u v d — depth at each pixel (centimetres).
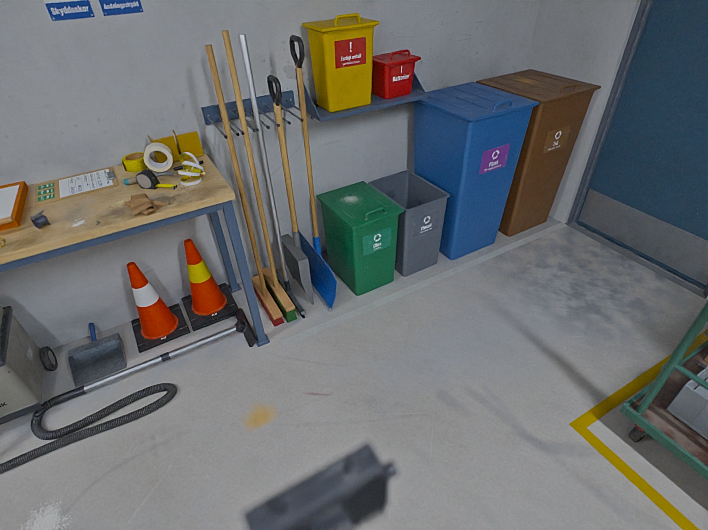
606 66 239.5
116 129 185.2
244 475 167.2
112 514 157.6
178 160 192.7
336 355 213.6
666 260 253.8
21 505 161.6
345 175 259.4
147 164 181.1
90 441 181.6
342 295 249.6
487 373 201.1
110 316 231.9
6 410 180.3
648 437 172.7
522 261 268.2
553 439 173.7
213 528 152.4
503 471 164.2
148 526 153.8
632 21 222.2
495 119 217.3
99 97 175.9
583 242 281.7
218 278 253.7
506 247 280.7
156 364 213.8
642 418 157.8
